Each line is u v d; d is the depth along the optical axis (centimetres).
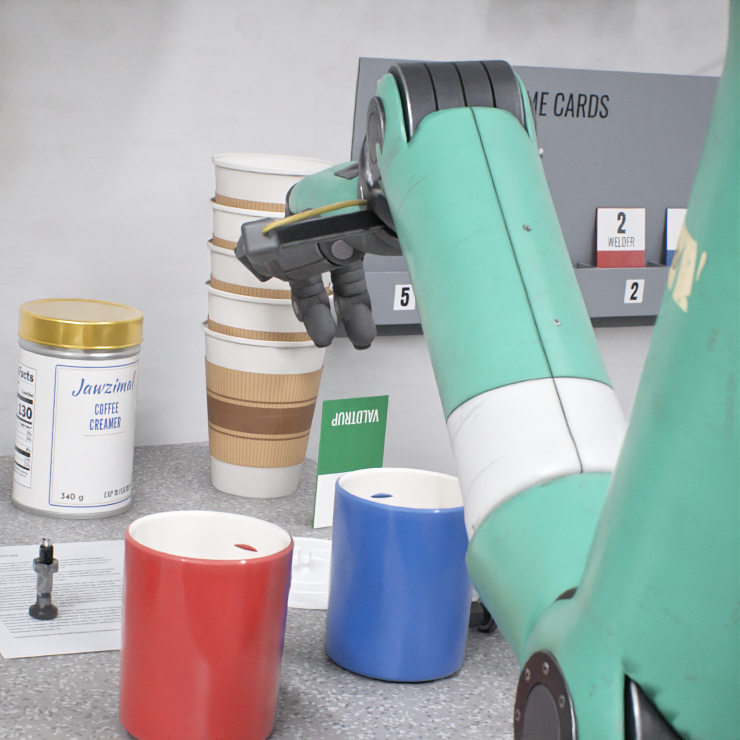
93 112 135.9
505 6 152.9
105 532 120.1
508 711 96.9
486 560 75.9
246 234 95.8
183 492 130.4
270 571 87.2
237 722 88.2
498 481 77.2
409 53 149.1
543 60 156.2
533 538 73.5
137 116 137.8
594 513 73.4
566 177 160.0
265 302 126.0
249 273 126.1
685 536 59.6
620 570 62.3
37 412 121.2
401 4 147.6
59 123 134.7
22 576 110.4
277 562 87.5
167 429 145.5
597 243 162.7
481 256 84.4
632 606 62.0
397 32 148.0
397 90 91.9
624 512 61.8
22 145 133.6
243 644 87.3
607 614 63.1
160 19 137.0
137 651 88.0
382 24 147.1
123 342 120.9
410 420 157.7
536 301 82.5
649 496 60.5
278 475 130.5
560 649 66.0
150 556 86.5
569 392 79.1
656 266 166.2
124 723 89.7
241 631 87.0
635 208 164.8
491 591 75.5
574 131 159.3
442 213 86.9
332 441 123.8
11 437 138.6
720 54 166.4
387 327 153.9
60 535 118.7
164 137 139.4
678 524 59.7
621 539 62.1
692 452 58.6
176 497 129.0
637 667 62.5
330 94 146.1
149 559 86.6
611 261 163.7
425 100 91.2
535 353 80.4
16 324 136.6
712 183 56.1
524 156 89.5
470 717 95.7
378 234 102.4
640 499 60.9
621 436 78.8
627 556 61.8
